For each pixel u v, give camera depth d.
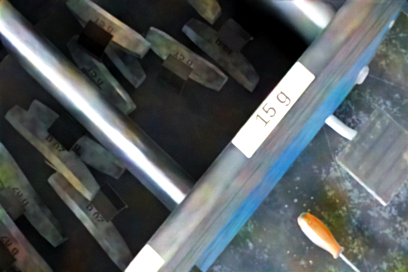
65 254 0.387
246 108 0.404
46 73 0.361
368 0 0.364
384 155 1.133
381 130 1.143
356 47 0.425
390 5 0.430
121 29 0.388
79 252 0.387
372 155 1.135
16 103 0.403
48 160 0.390
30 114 0.379
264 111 0.351
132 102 0.399
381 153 1.136
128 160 0.366
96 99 0.356
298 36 0.395
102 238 0.379
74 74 0.359
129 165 0.377
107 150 0.393
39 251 0.387
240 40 0.400
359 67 0.950
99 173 0.396
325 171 1.227
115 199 0.384
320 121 1.009
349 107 1.250
